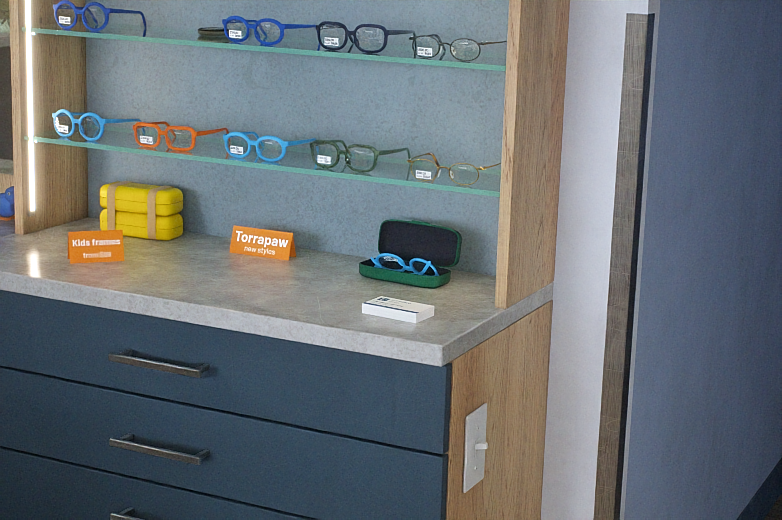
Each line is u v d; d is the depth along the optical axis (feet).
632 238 7.610
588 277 7.760
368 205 8.161
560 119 7.611
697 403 9.292
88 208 9.009
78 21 8.706
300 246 8.401
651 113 7.636
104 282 7.535
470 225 7.914
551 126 7.508
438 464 6.840
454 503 6.997
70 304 7.614
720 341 9.629
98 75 8.793
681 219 8.410
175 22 8.489
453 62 7.164
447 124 7.863
